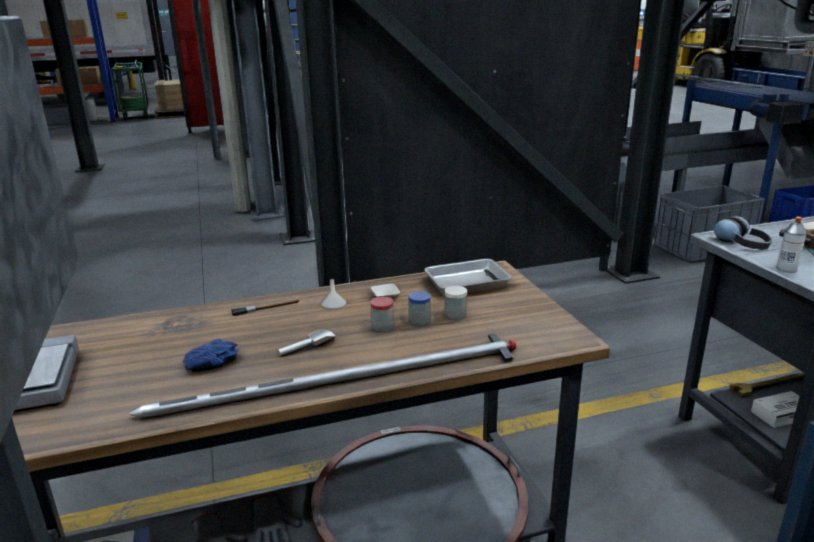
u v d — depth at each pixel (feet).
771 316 8.065
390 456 8.104
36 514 3.363
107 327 6.629
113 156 27.450
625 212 14.318
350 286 7.435
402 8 11.450
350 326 6.531
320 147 11.629
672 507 8.128
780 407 8.595
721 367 11.105
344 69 11.548
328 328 6.502
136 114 37.621
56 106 35.677
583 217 14.269
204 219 19.260
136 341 6.342
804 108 15.916
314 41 10.921
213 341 6.000
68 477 8.893
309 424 5.566
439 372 5.698
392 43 11.627
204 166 25.428
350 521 7.114
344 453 8.117
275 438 9.582
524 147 12.717
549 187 13.723
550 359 5.883
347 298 7.140
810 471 3.934
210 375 5.736
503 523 7.037
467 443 8.305
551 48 12.563
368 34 11.444
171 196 21.614
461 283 7.412
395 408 5.775
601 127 13.551
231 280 15.022
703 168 23.440
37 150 1.969
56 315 13.535
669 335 12.173
